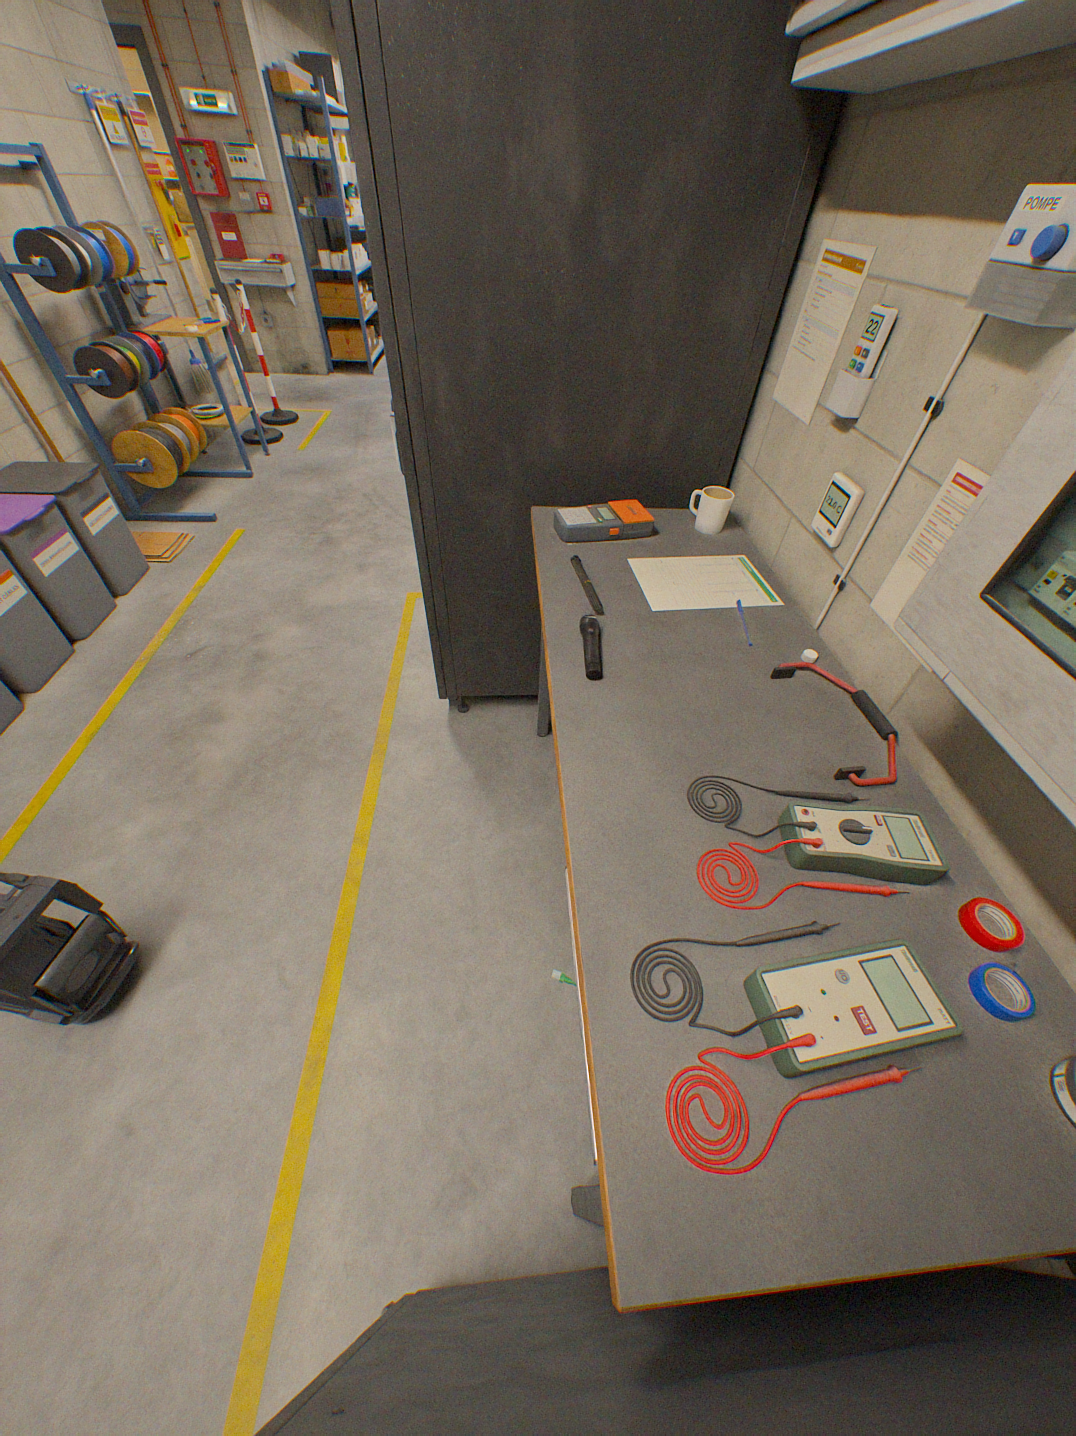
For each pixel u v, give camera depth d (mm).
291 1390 870
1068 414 399
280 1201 1029
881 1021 495
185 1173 1050
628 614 1025
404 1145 1098
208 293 6943
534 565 1528
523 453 1293
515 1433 328
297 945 1370
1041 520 419
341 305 4961
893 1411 304
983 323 669
